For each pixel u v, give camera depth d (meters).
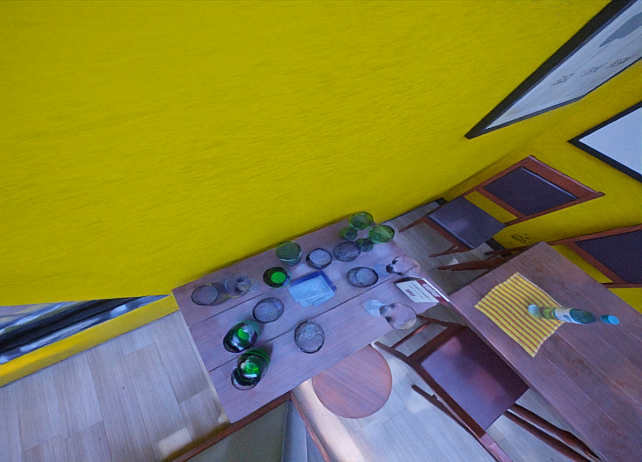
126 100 0.156
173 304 1.052
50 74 0.127
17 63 0.117
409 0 0.177
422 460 1.113
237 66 0.167
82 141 0.169
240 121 0.217
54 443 1.080
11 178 0.172
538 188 1.097
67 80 0.133
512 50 0.304
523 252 0.918
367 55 0.209
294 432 0.854
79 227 0.259
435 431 1.172
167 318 1.377
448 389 0.906
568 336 0.763
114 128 0.171
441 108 0.372
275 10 0.145
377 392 0.752
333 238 0.759
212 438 1.018
